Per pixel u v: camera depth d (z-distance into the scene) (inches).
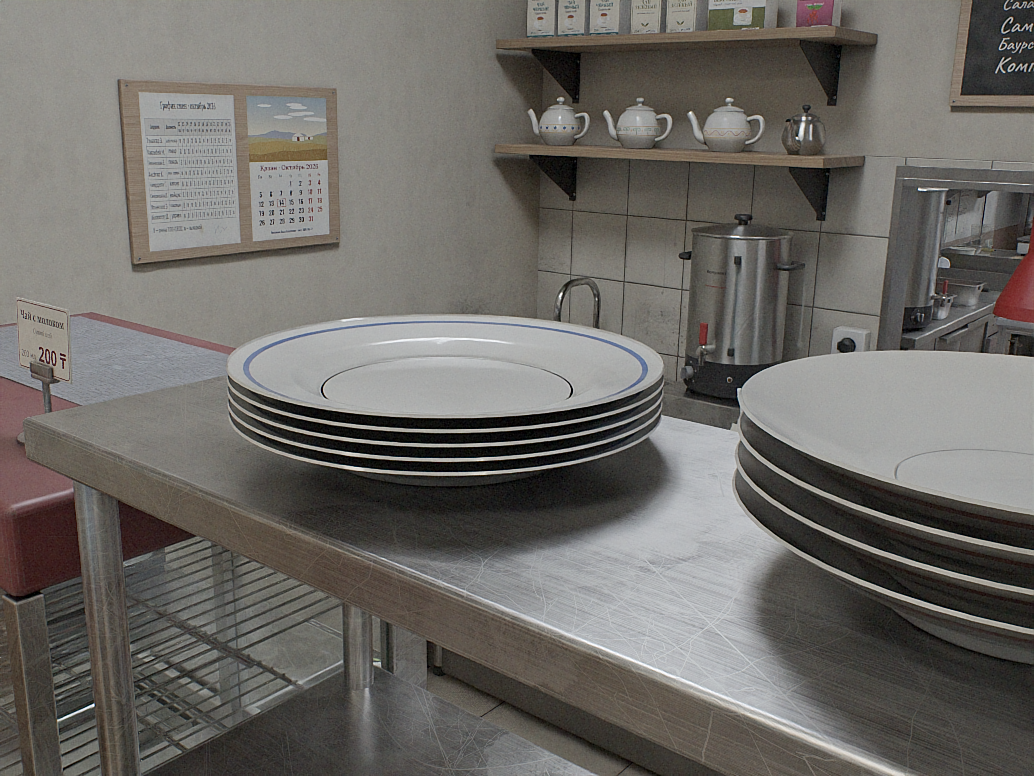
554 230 127.25
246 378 20.61
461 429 18.04
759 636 14.68
